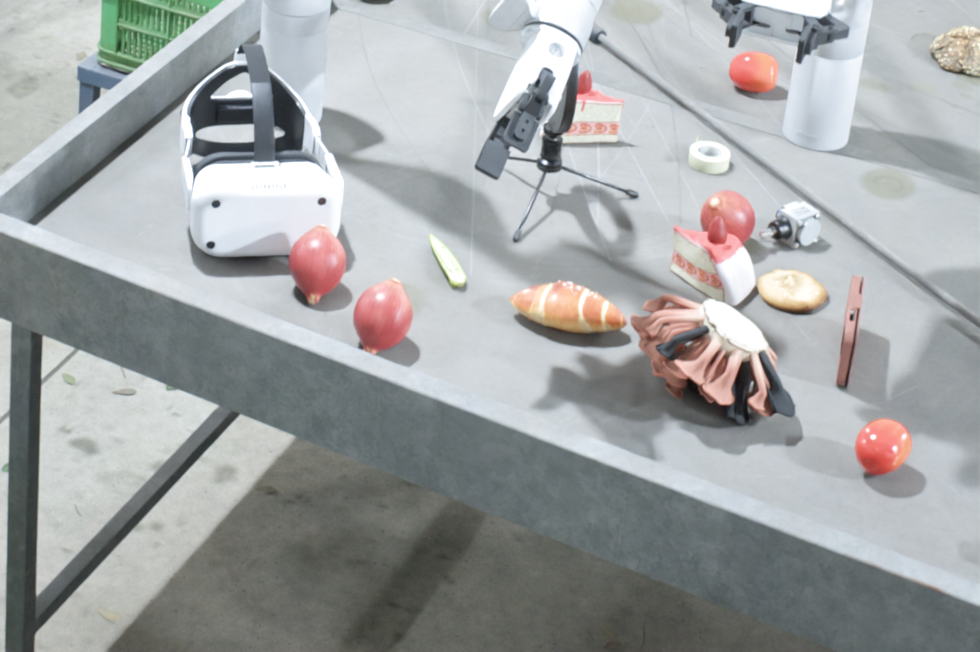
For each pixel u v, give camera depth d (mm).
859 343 3225
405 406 2950
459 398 2927
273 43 3529
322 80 3576
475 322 3195
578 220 3430
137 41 4842
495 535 3973
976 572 2839
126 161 3467
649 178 3544
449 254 3307
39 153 3328
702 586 2840
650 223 3439
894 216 3509
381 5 3941
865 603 2745
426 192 3461
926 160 3655
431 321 3188
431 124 3627
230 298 3196
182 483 4022
